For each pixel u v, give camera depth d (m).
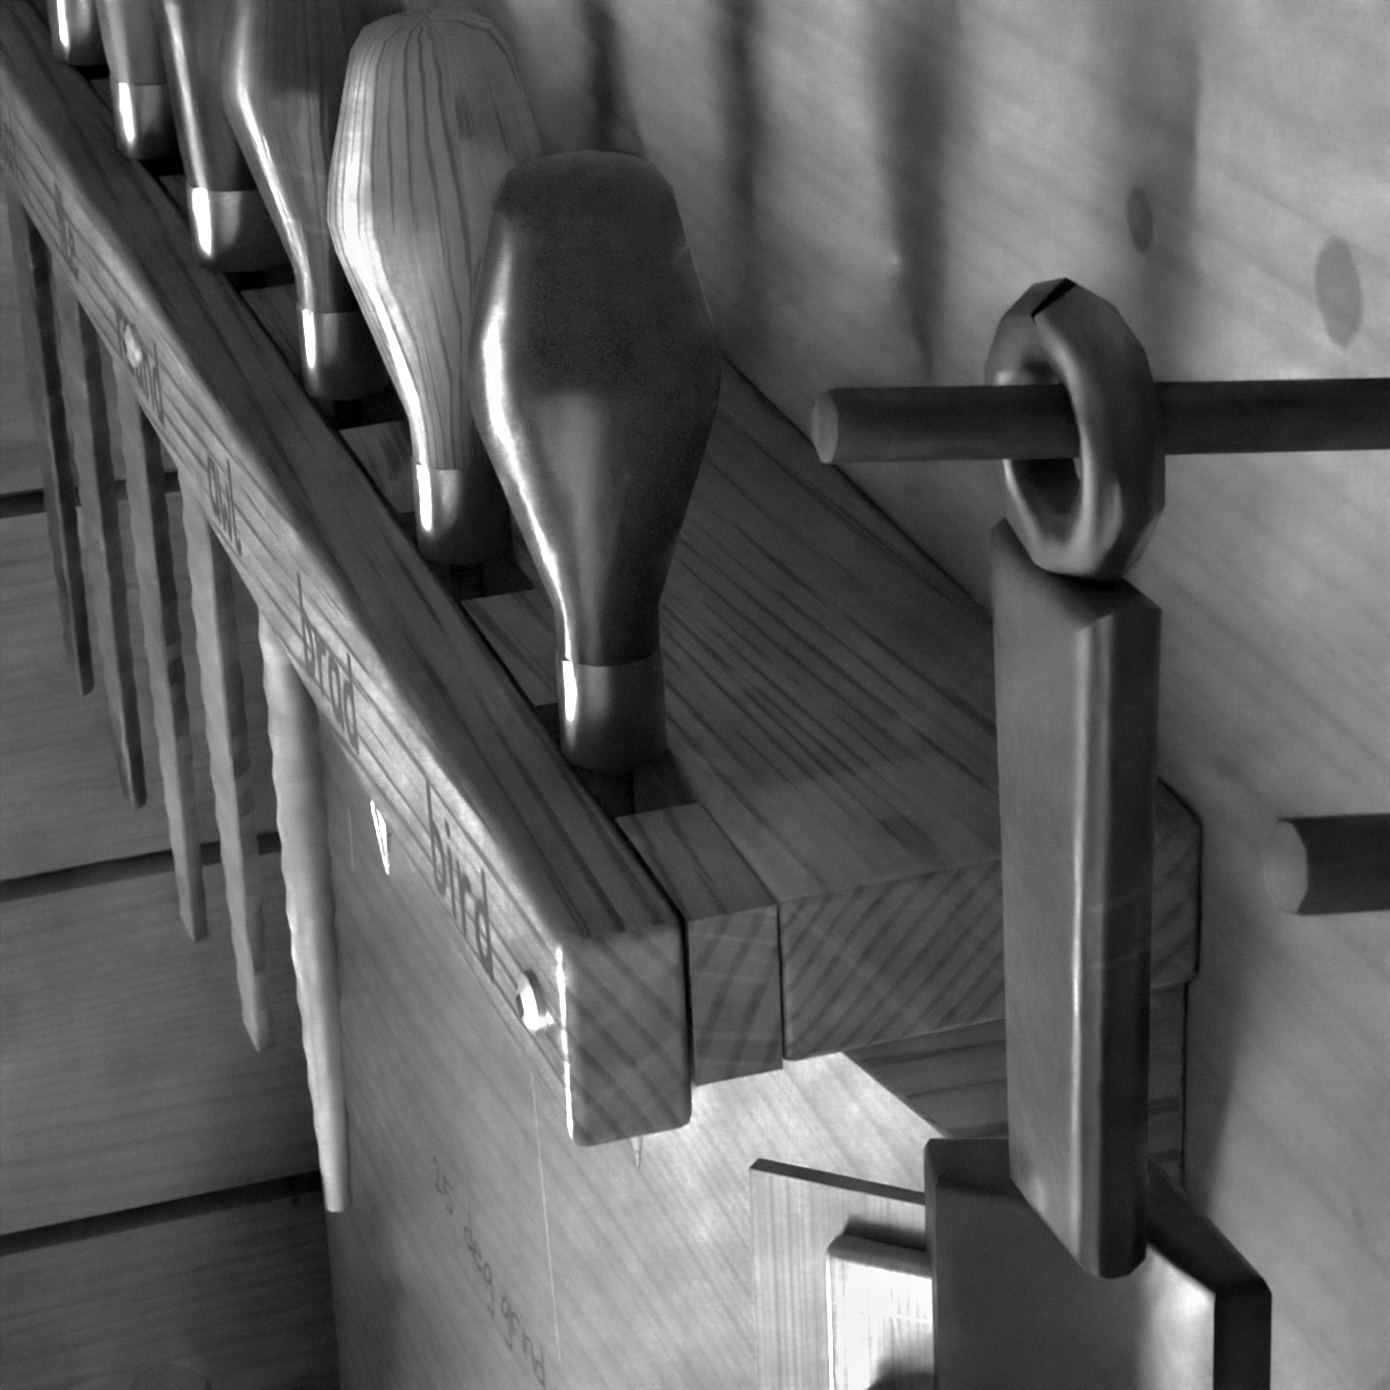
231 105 0.572
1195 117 0.423
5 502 1.045
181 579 1.064
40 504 1.046
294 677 0.687
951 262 0.502
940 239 0.505
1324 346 0.402
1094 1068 0.360
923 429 0.338
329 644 0.536
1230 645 0.438
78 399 0.878
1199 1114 0.470
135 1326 1.153
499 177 0.504
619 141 0.642
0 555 1.045
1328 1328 0.444
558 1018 0.439
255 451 0.575
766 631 0.507
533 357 0.442
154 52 0.703
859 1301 0.400
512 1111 0.856
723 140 0.587
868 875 0.443
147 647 0.844
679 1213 0.726
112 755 1.078
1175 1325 0.372
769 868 0.446
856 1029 0.449
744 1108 0.670
